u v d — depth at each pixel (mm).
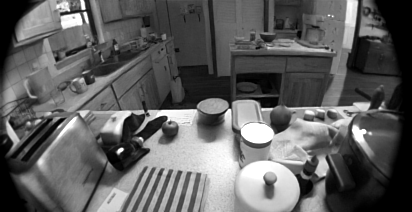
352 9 4459
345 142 256
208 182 391
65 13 1324
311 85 1582
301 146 419
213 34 2907
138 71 1704
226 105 558
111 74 1278
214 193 366
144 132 584
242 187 236
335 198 250
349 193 214
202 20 3371
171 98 2780
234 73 1650
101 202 352
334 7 2216
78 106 900
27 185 205
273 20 2636
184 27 3492
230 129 560
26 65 923
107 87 1211
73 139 331
